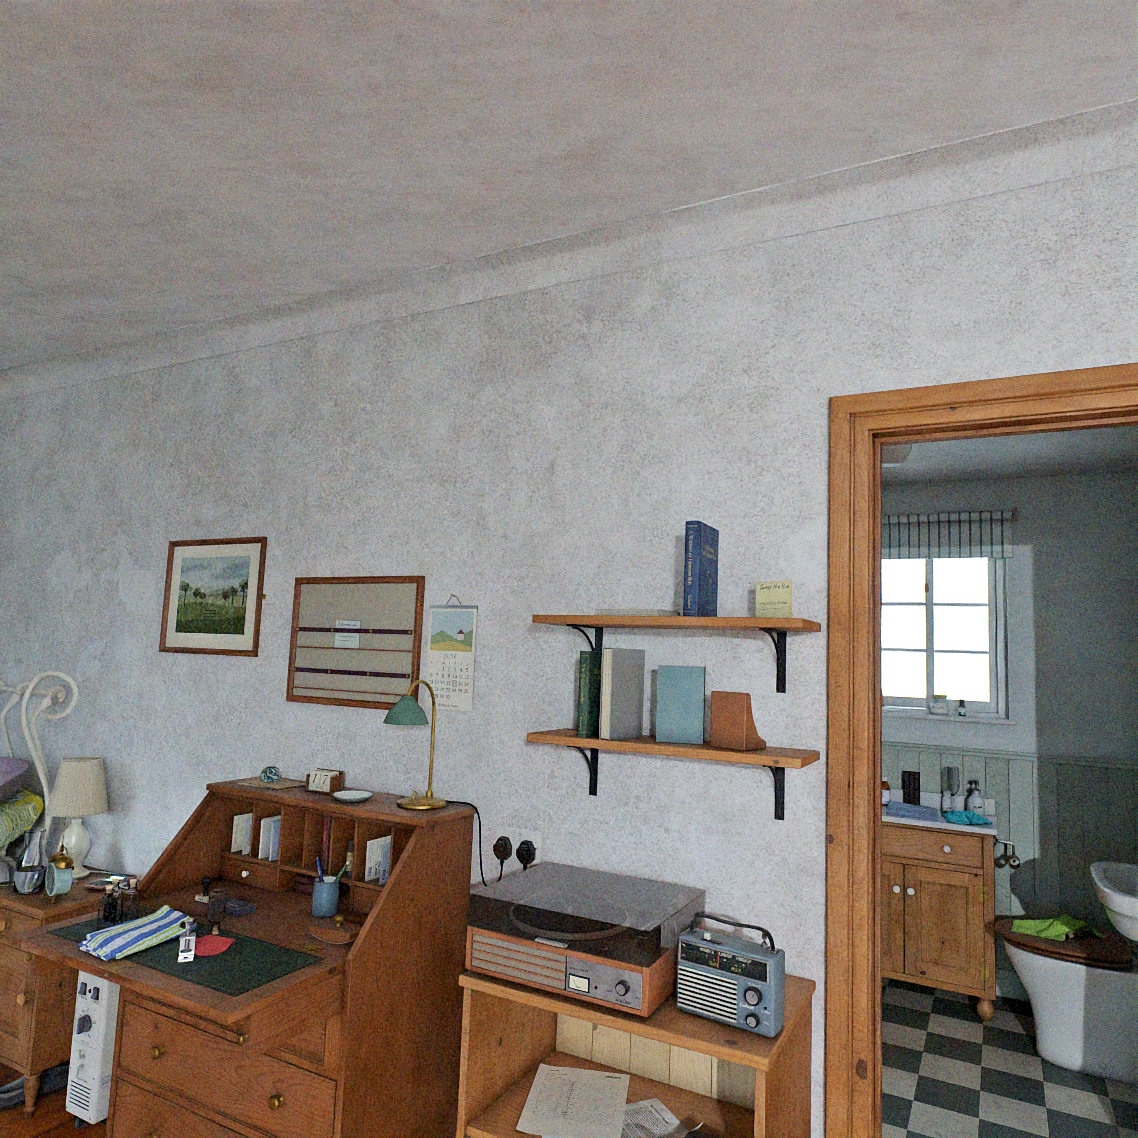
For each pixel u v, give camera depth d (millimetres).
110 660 3075
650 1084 1857
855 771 1770
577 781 2096
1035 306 1716
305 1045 1818
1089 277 1674
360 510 2558
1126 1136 2566
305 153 1880
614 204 2041
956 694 4016
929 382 1799
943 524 3965
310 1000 1701
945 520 3940
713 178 1914
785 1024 1524
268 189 2035
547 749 2148
